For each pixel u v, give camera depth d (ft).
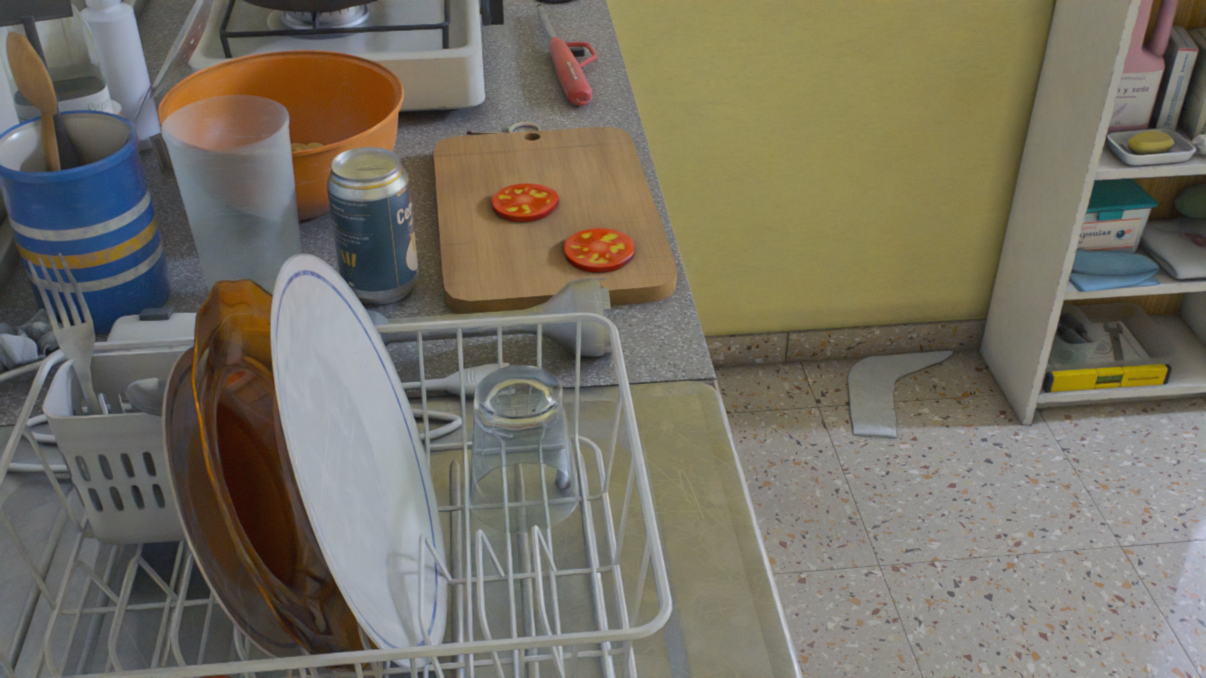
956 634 6.207
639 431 3.061
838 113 7.039
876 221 7.487
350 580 2.176
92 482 2.551
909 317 7.935
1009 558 6.621
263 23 4.571
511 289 3.464
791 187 7.287
